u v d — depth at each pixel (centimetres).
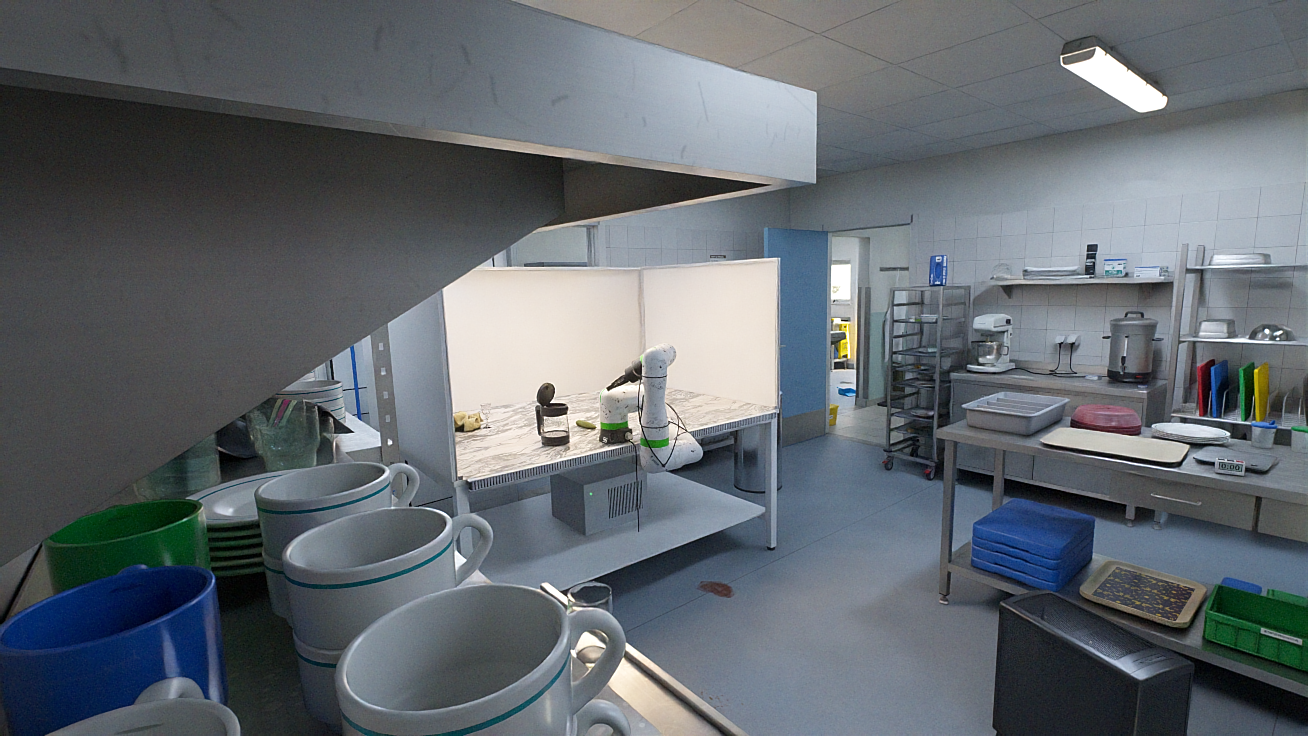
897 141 440.8
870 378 749.1
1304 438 352.1
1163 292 394.5
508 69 13.2
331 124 11.8
